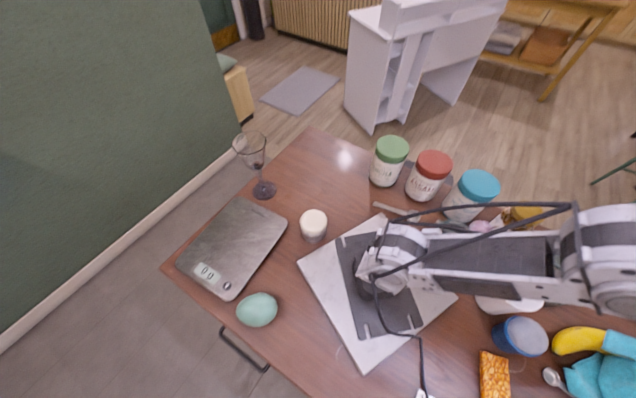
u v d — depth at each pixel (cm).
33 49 88.2
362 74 192.8
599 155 202.1
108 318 132.6
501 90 255.5
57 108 100.5
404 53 164.6
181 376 118.1
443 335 46.7
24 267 116.0
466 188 52.3
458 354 45.0
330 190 66.3
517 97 248.4
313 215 54.5
